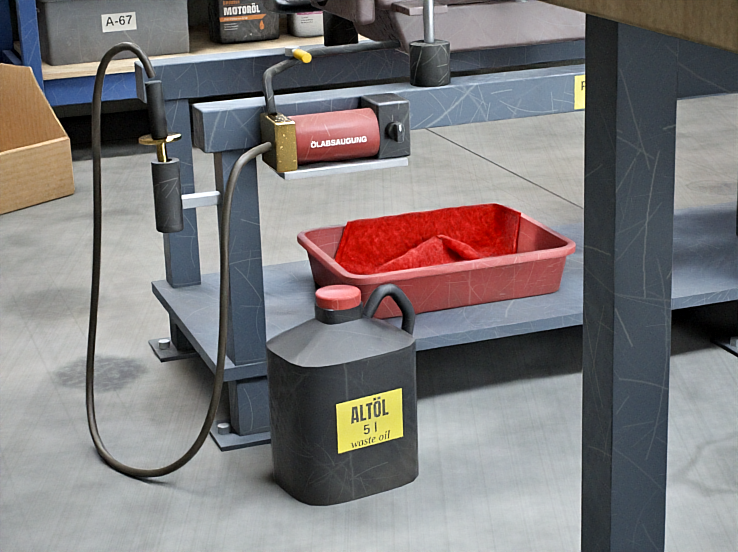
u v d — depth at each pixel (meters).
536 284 2.507
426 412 2.381
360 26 2.499
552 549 1.948
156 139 2.137
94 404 2.458
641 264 0.926
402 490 2.124
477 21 2.363
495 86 2.276
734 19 0.711
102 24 4.043
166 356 2.631
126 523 2.056
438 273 2.420
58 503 2.121
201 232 3.381
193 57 2.560
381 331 2.090
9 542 2.015
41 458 2.266
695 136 4.100
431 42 2.246
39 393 2.511
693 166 3.793
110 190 3.762
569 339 2.666
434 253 2.646
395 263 2.573
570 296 2.511
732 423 2.302
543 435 2.284
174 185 2.163
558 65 5.129
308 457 2.068
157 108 2.137
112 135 4.357
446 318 2.430
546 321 2.417
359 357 2.048
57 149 3.668
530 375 2.513
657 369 0.951
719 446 2.225
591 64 0.913
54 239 3.368
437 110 2.255
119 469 2.206
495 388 2.465
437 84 2.244
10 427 2.380
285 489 2.132
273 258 3.179
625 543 0.980
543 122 4.327
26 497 2.142
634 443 0.961
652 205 0.918
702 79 0.923
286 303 2.526
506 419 2.345
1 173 3.552
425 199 3.581
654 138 0.906
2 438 2.341
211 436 2.317
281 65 2.186
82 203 3.653
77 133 4.398
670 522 2.006
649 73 0.892
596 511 0.988
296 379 2.043
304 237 2.601
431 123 2.257
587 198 0.941
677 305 2.493
